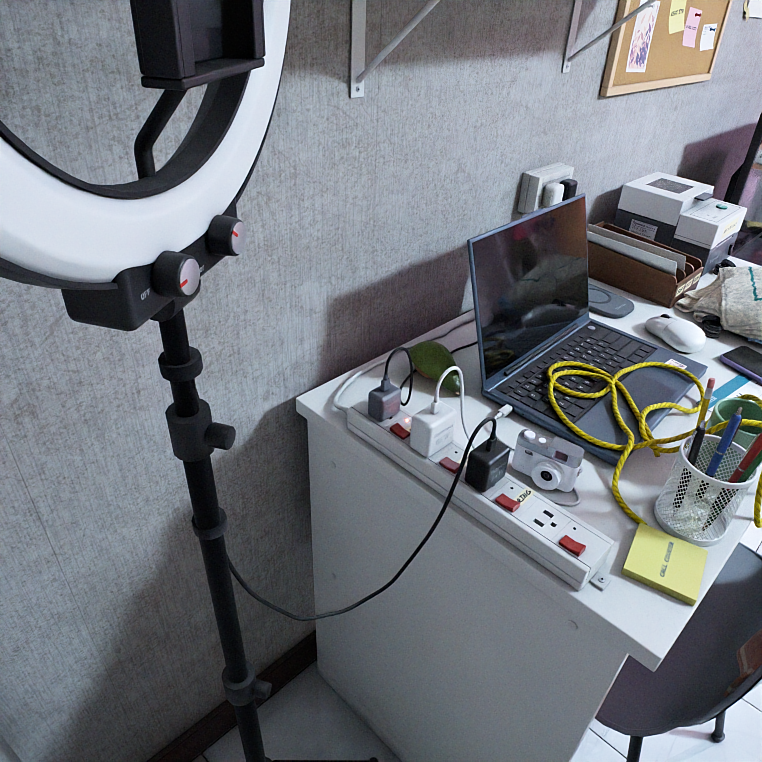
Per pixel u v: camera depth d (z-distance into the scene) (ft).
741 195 5.097
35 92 1.636
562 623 2.141
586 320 3.455
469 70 2.854
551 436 2.672
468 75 2.865
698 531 2.148
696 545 2.180
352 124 2.498
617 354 3.169
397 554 2.785
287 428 3.061
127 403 2.312
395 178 2.823
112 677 2.931
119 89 1.793
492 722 2.764
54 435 2.146
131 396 2.311
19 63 1.577
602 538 2.058
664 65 4.206
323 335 2.948
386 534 2.786
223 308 2.444
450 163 3.059
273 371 2.810
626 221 4.353
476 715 2.846
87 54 1.687
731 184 5.366
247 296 2.506
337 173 2.558
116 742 3.179
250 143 1.308
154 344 2.284
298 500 3.404
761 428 2.425
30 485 2.161
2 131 0.713
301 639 4.156
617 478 2.417
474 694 2.781
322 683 4.189
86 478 2.324
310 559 3.775
